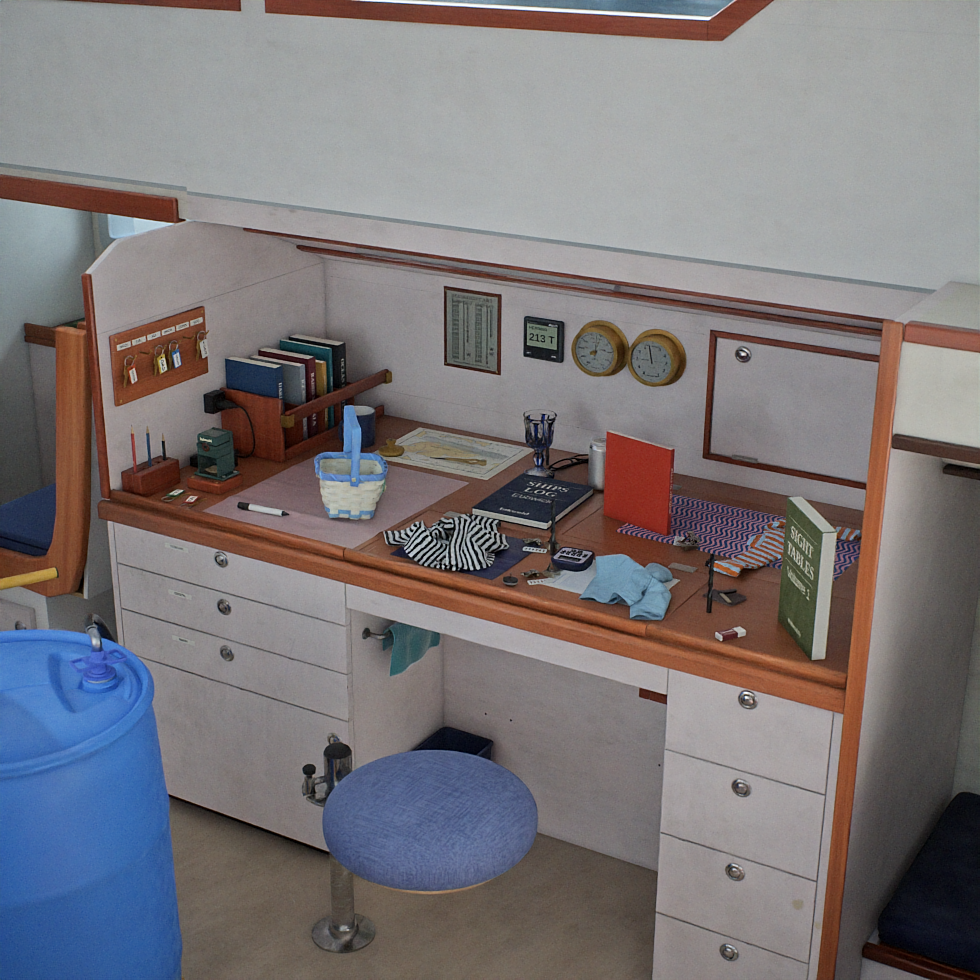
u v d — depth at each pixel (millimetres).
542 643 3249
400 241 3538
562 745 3814
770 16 2960
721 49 3028
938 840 3511
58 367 3821
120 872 2707
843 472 3724
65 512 3974
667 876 3278
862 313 3054
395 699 3755
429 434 4199
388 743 3767
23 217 4902
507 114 3302
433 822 2908
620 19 3103
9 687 2759
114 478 3754
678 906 3289
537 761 3869
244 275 4019
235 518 3651
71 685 2806
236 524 3573
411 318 4208
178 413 3905
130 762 2694
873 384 3618
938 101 2857
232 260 3967
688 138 3119
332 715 3617
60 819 2599
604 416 4006
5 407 4992
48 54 3883
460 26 3292
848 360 3630
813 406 3709
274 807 3813
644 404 3937
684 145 3128
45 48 3882
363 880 3748
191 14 3628
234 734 3802
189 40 3654
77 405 3830
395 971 3441
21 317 4975
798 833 3083
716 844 3190
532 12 3192
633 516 3624
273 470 3945
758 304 3344
